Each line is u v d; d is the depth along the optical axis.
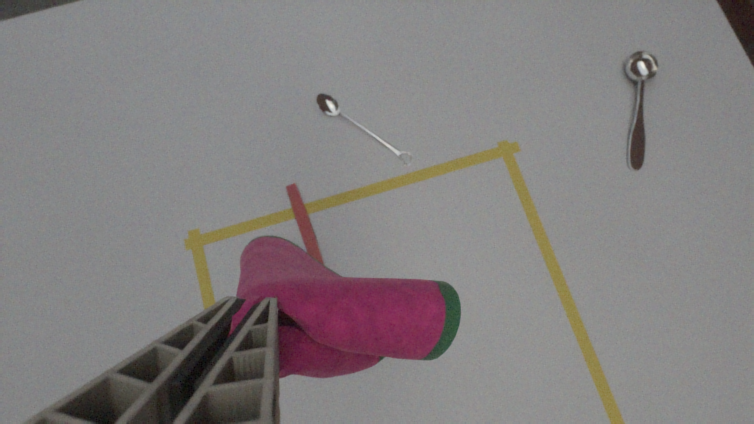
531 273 0.473
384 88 0.524
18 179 0.507
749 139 0.502
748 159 0.497
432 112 0.516
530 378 0.449
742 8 0.763
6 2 1.379
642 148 0.495
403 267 0.477
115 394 0.065
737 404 0.441
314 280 0.115
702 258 0.473
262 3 0.553
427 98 0.520
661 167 0.496
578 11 0.542
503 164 0.501
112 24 0.550
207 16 0.550
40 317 0.472
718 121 0.507
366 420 0.443
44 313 0.473
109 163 0.509
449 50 0.534
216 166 0.506
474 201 0.492
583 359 0.453
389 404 0.446
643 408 0.441
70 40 0.546
